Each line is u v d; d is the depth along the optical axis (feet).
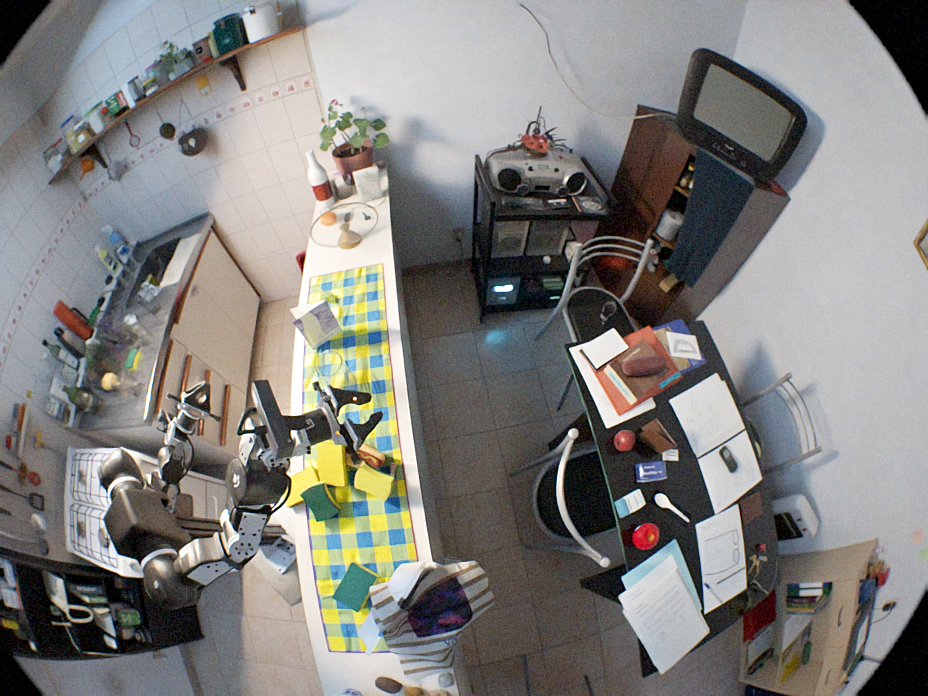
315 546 2.225
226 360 5.102
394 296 3.373
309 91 3.369
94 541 1.994
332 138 3.827
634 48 3.050
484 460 5.349
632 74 3.499
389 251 3.697
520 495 5.041
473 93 3.889
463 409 5.793
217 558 1.355
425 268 7.210
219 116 3.189
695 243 4.265
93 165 2.563
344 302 3.355
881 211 1.173
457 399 5.885
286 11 2.173
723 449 2.796
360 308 3.309
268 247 5.725
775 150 2.404
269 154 4.071
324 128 3.716
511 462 5.315
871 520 1.357
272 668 3.373
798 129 1.845
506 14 2.742
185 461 2.235
